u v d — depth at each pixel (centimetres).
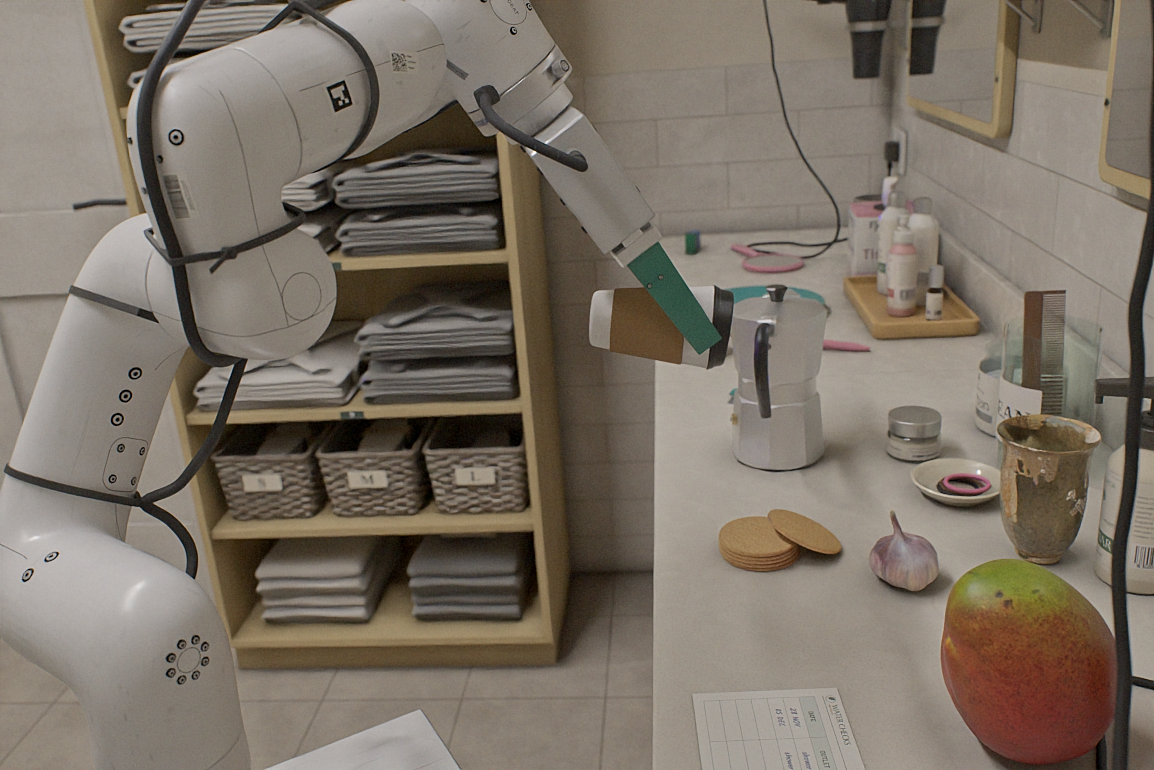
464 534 221.9
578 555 254.2
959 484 101.3
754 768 66.3
